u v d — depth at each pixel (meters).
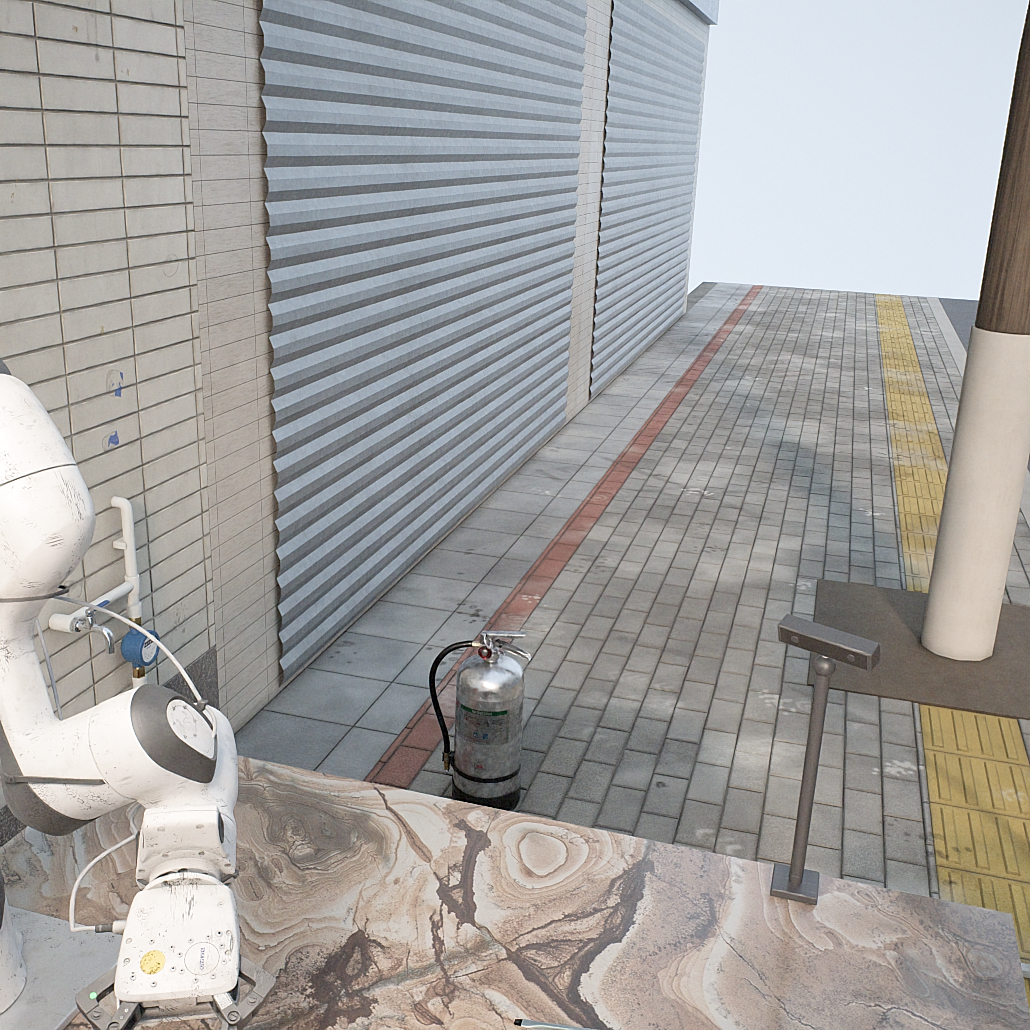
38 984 1.257
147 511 2.724
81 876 1.023
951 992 1.317
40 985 1.256
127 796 1.025
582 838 1.579
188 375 2.824
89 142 2.354
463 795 2.939
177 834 0.986
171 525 2.833
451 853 1.535
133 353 2.591
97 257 2.425
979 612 3.895
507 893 1.458
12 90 2.124
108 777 1.006
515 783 2.959
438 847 1.547
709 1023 1.256
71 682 2.518
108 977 0.948
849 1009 1.285
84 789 1.010
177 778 1.028
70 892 1.428
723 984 1.315
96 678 2.607
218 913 0.986
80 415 2.434
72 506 1.019
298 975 1.303
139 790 1.021
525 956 1.348
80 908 1.400
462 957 1.342
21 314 2.221
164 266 2.668
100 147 2.395
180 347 2.775
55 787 1.011
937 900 1.478
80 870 1.471
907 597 4.488
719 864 1.534
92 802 1.018
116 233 2.478
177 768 1.020
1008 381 3.639
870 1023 1.265
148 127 2.542
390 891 1.454
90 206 2.382
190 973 0.943
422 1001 1.272
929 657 3.962
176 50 2.614
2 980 1.219
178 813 0.983
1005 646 4.075
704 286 14.106
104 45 2.364
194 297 2.808
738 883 1.496
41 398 2.307
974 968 1.357
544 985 1.303
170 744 1.011
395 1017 1.247
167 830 0.980
